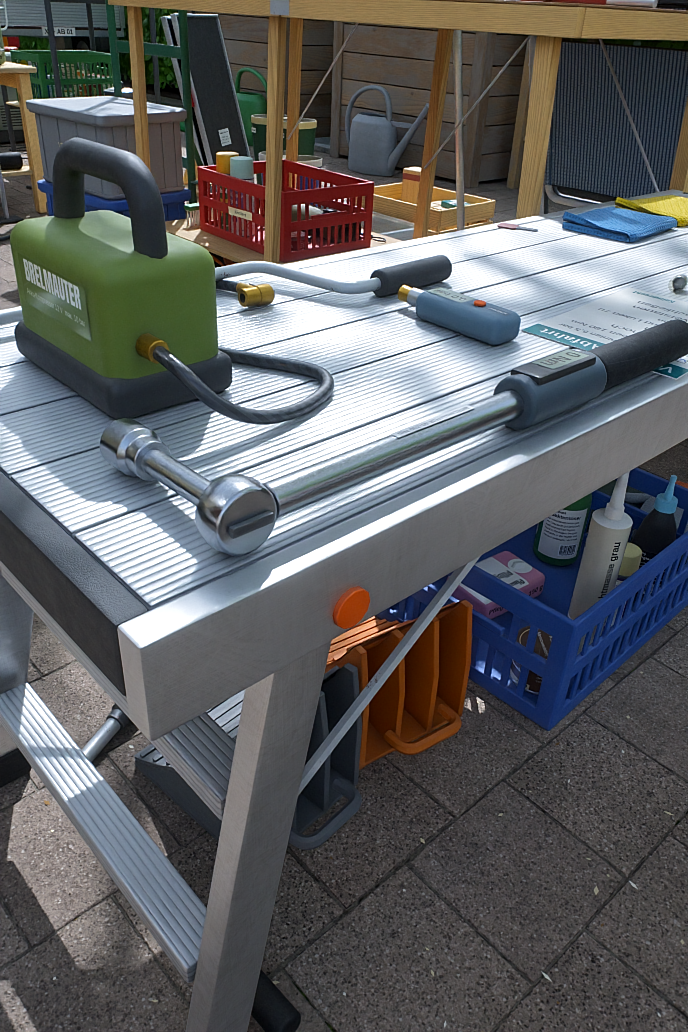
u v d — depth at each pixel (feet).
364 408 1.907
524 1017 2.331
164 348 1.700
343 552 1.414
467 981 2.409
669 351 2.122
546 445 1.783
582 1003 2.371
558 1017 2.335
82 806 2.331
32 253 1.825
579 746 3.203
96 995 2.330
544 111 4.259
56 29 20.060
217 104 10.777
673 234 3.598
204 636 1.258
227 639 1.299
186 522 1.462
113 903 2.567
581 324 2.480
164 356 1.681
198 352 1.847
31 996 2.321
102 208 7.727
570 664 3.091
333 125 14.850
